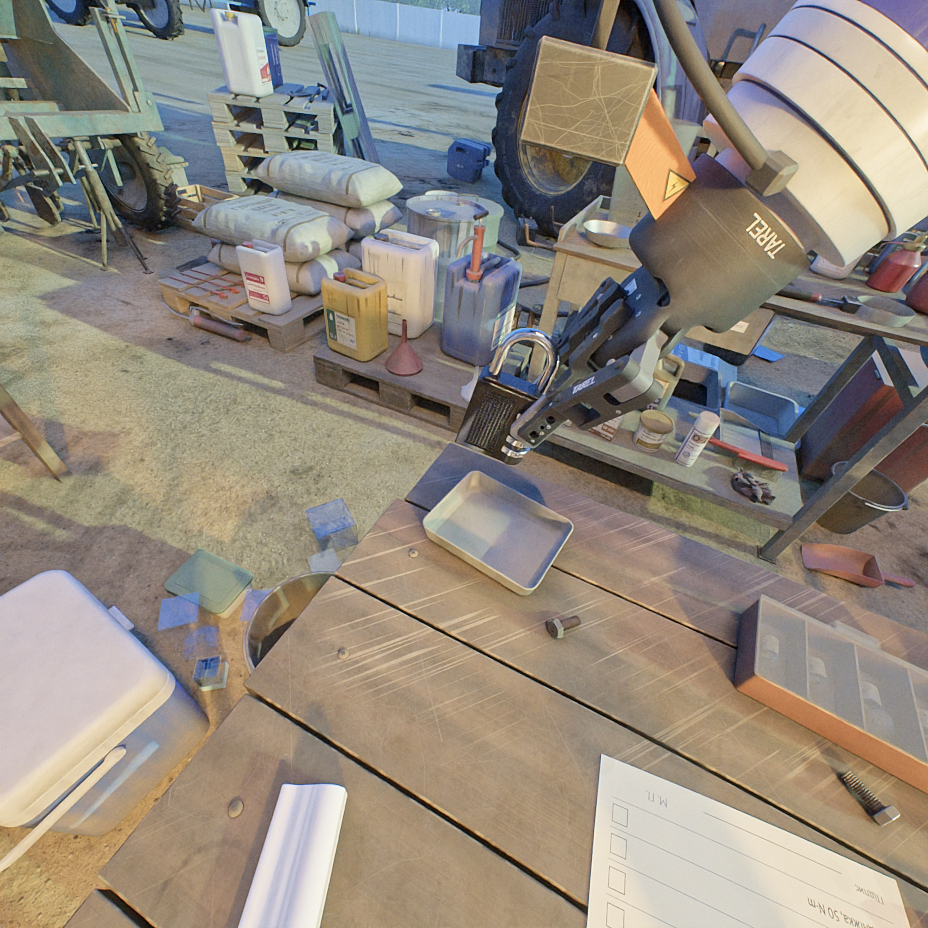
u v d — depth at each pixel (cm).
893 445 114.4
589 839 32.1
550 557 48.5
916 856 33.7
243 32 283.5
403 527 50.3
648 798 34.1
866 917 30.9
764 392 211.5
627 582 48.0
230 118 310.5
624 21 275.9
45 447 137.0
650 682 40.6
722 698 40.2
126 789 84.9
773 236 18.6
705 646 43.6
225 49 289.0
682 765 36.0
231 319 215.5
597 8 280.0
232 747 33.8
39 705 72.3
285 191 242.3
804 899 31.1
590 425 25.2
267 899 27.9
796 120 16.3
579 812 33.1
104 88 230.0
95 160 263.5
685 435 167.7
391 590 44.6
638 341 22.1
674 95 268.0
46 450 137.6
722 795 34.8
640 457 155.8
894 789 36.6
